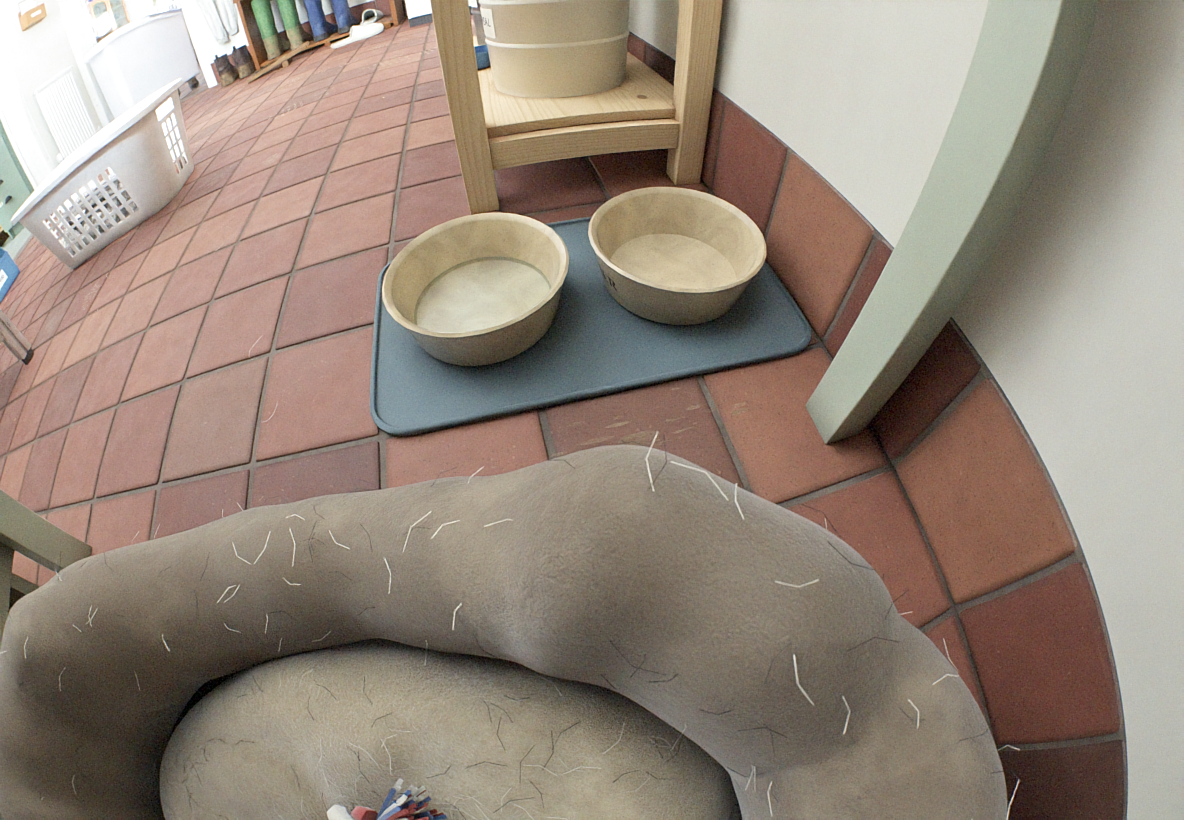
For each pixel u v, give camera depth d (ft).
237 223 2.168
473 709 0.773
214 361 1.557
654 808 0.668
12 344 1.506
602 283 1.670
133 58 4.112
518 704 0.792
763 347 1.494
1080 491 0.590
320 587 0.797
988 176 0.540
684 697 0.530
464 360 1.419
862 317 1.017
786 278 1.635
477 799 0.675
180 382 1.515
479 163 1.764
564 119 1.759
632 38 2.318
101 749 0.443
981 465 0.880
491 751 0.725
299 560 0.802
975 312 0.847
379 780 0.683
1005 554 0.801
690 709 0.533
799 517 0.621
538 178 2.134
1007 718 0.702
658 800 0.681
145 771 0.557
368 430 1.366
